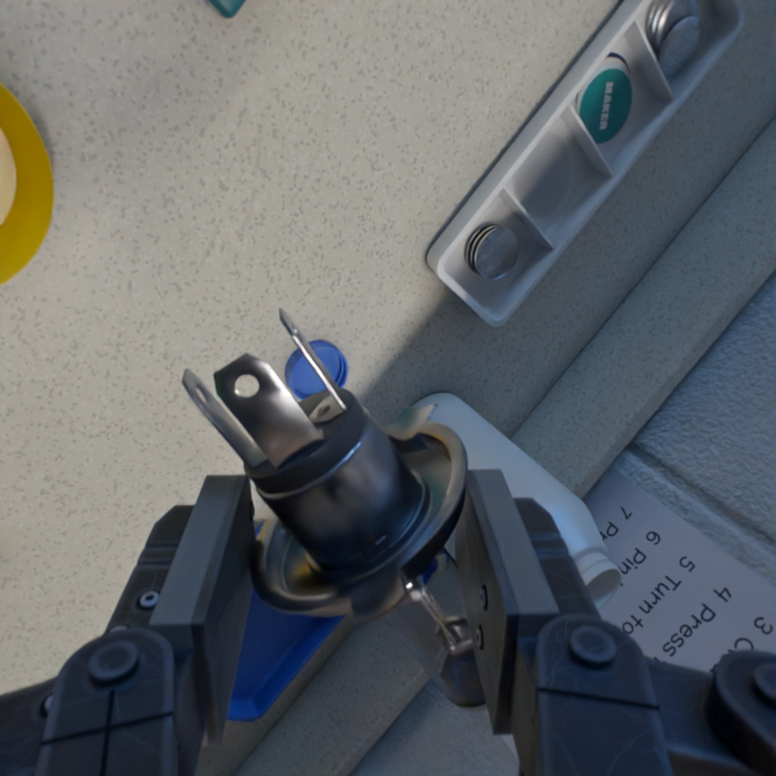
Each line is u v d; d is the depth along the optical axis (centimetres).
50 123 29.0
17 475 35.8
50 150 29.5
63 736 6.2
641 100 44.1
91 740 6.2
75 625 42.4
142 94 30.2
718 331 47.8
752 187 50.0
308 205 36.6
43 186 28.0
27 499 36.8
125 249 33.0
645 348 49.8
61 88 28.6
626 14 39.1
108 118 30.0
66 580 40.5
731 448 46.1
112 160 30.9
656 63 41.3
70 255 32.0
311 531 9.9
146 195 32.3
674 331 48.9
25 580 39.1
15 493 36.3
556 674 6.9
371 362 43.9
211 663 8.1
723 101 48.2
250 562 11.2
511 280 45.8
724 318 47.4
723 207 50.9
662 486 48.1
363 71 34.6
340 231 38.3
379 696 51.5
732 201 50.6
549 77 40.2
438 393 47.8
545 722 6.4
